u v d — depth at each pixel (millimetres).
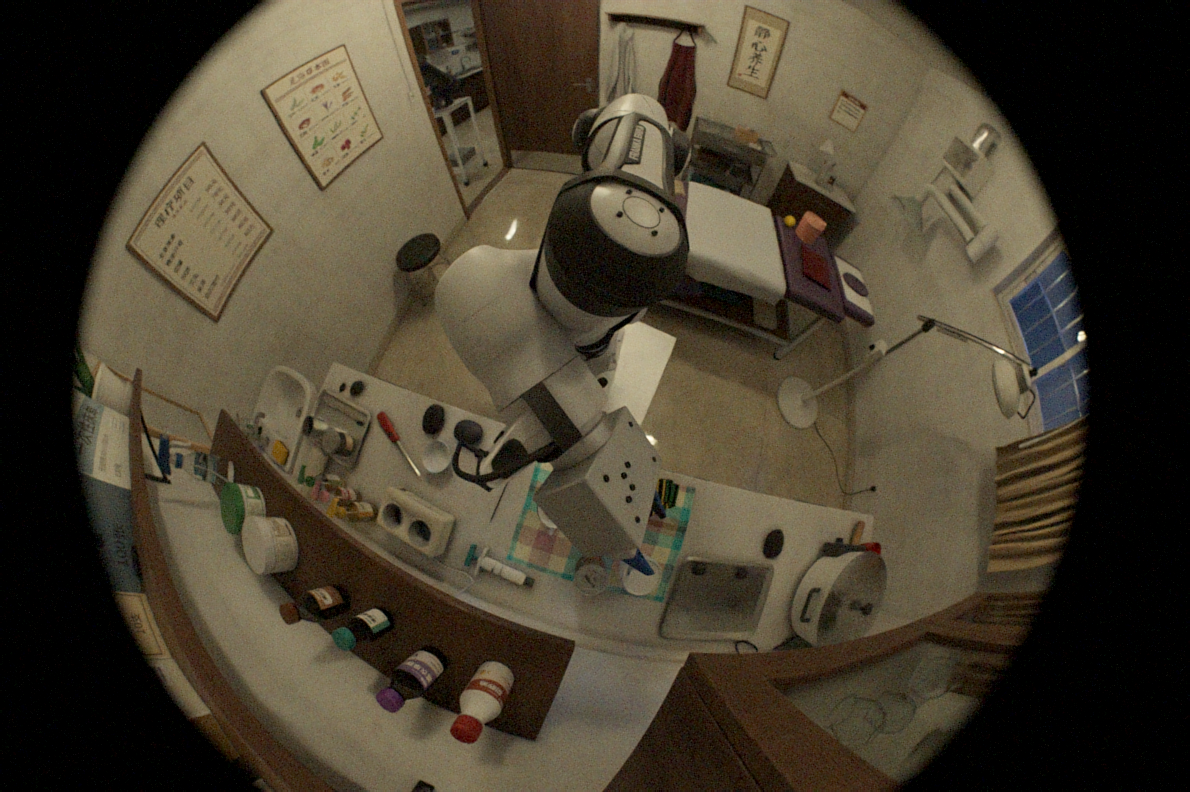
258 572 203
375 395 816
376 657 242
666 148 195
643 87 1459
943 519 563
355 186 1041
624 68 1297
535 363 218
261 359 856
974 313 482
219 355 597
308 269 996
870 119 736
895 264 1138
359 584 281
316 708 98
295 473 728
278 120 360
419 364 1786
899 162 781
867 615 363
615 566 662
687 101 1431
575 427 212
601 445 238
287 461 750
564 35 1016
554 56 1221
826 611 427
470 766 130
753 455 1565
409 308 1938
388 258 1560
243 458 331
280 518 291
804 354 1773
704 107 1468
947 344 717
